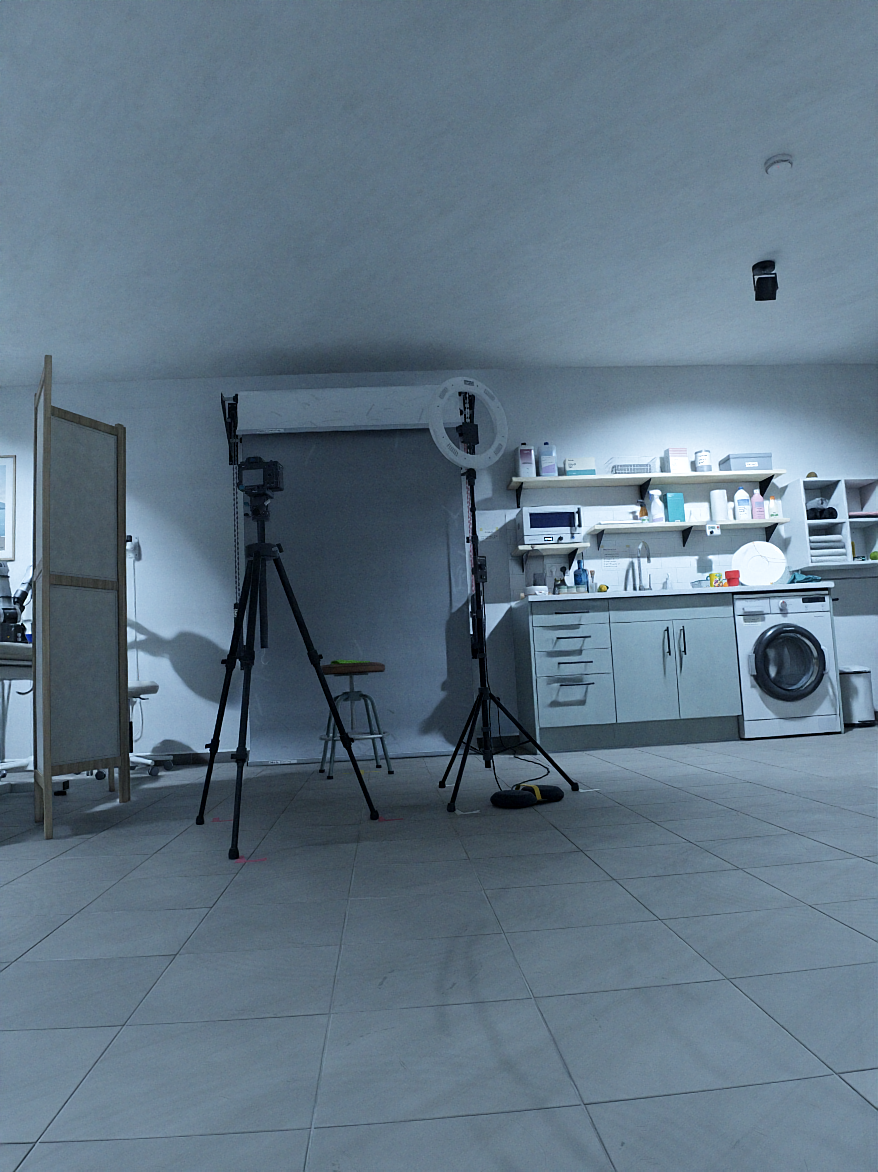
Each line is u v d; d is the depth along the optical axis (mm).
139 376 5026
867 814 2264
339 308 4259
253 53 2440
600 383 5283
